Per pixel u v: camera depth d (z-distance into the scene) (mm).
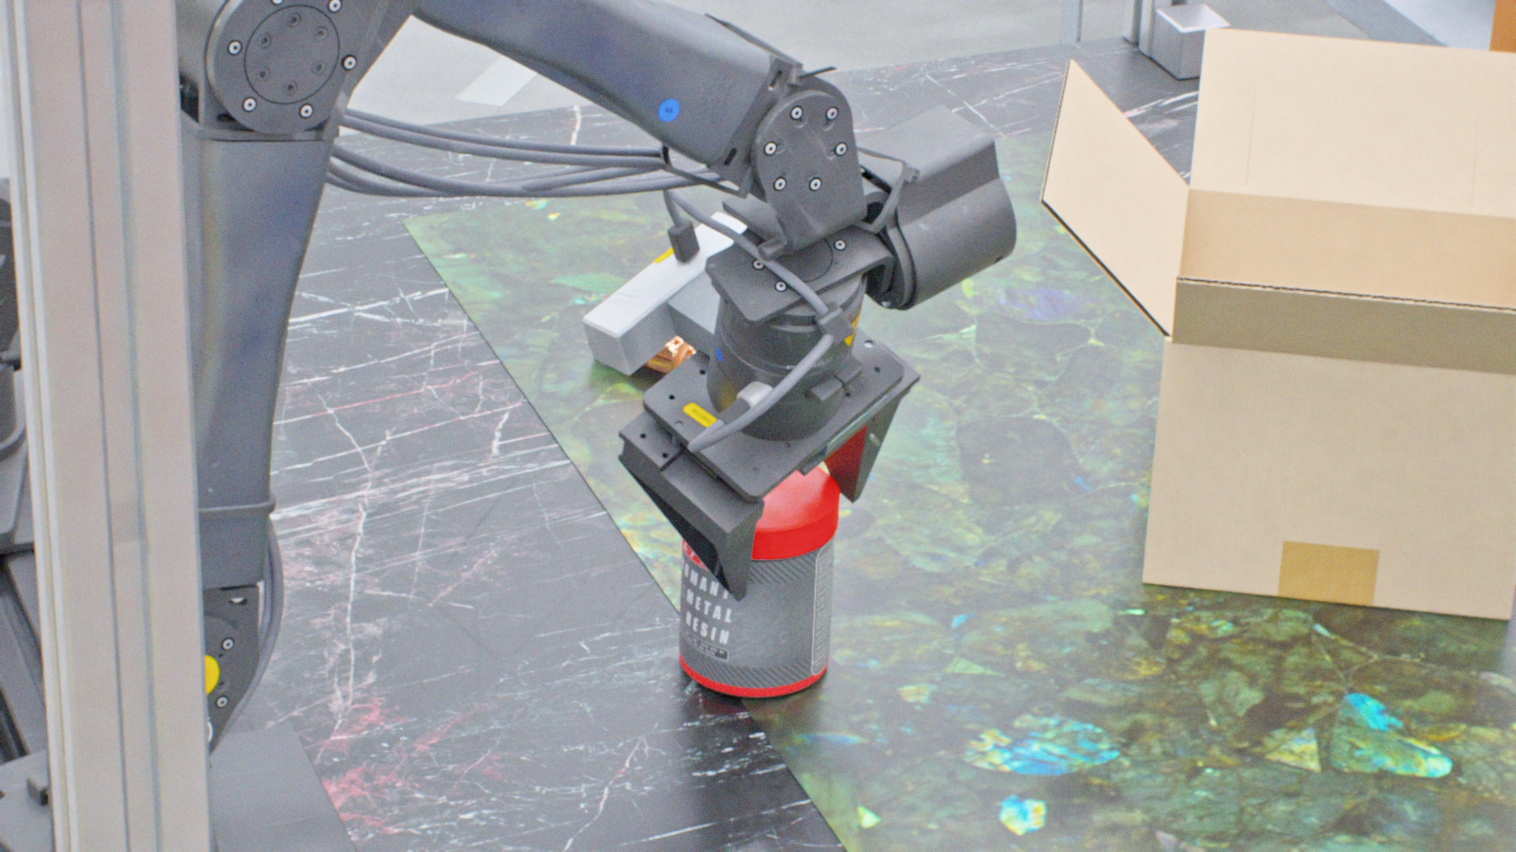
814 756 1769
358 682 1815
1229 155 2014
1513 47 2512
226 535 1500
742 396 1658
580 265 2221
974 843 1711
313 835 1621
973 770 1763
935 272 1650
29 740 1689
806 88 1571
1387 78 2019
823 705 1808
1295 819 1736
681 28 1524
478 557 1923
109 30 1003
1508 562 1882
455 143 1560
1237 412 1865
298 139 1439
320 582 1896
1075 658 1853
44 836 1597
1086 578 1921
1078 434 2057
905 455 2030
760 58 1552
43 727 1699
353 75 1433
